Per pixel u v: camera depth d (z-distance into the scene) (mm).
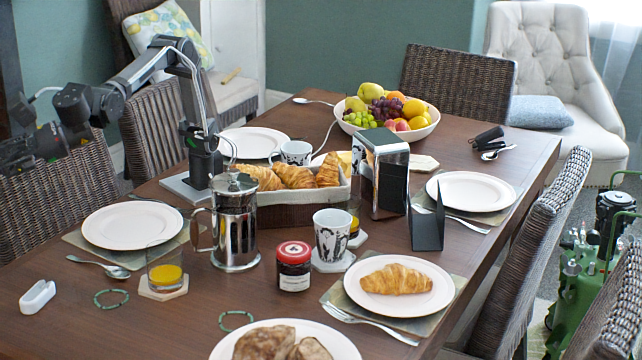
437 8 3968
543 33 3549
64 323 1534
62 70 3424
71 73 3476
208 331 1525
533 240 1745
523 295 1879
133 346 1477
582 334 1628
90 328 1522
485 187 2102
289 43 4445
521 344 2293
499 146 2315
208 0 3927
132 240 1803
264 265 1744
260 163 2216
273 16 4427
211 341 1497
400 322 1560
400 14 4072
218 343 1492
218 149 2251
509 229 2004
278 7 4391
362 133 1948
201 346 1483
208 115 2545
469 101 2744
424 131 2330
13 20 3109
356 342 1507
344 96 2747
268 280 1691
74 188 2058
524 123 3223
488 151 2349
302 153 2053
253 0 4302
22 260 1735
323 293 1652
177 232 1817
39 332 1507
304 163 2074
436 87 2792
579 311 2513
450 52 2766
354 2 4166
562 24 3534
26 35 3201
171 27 3553
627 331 1325
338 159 2153
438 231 1887
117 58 3529
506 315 1845
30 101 1514
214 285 1668
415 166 2213
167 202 2000
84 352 1457
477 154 2327
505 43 3542
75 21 3428
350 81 4356
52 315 1556
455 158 2296
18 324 1527
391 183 1912
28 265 1717
